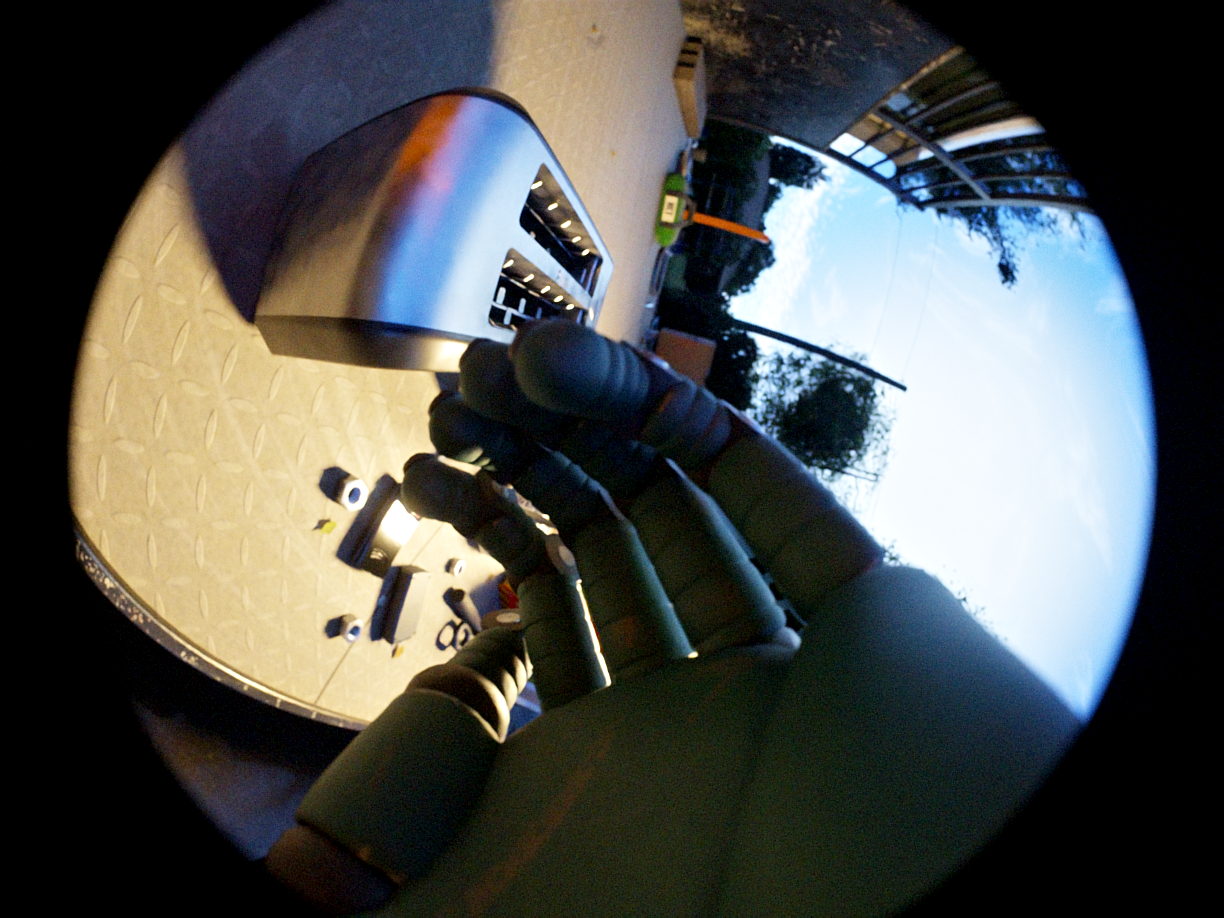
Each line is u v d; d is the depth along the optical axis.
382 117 0.052
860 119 0.479
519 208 0.107
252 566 0.124
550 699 0.051
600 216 0.589
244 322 0.089
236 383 0.097
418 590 0.350
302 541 0.181
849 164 0.942
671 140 0.847
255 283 0.085
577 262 0.242
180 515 0.058
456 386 0.370
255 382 0.113
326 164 0.060
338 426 0.206
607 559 0.065
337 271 0.073
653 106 0.526
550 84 0.207
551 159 0.105
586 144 0.378
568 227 0.183
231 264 0.059
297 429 0.162
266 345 0.104
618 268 0.884
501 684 0.052
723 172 4.638
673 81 0.534
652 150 0.703
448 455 0.056
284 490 0.158
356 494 0.238
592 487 0.075
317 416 0.180
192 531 0.068
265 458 0.135
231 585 0.099
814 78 0.374
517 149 0.083
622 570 0.063
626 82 0.341
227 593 0.094
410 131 0.055
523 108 0.073
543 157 0.100
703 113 0.890
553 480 0.070
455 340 0.109
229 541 0.102
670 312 6.066
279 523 0.154
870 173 0.912
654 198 0.971
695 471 0.051
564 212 0.159
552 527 0.447
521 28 0.094
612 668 0.052
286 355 0.104
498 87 0.155
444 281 0.092
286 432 0.152
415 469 0.058
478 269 0.103
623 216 0.732
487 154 0.075
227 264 0.056
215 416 0.084
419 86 0.090
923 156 0.503
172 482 0.051
